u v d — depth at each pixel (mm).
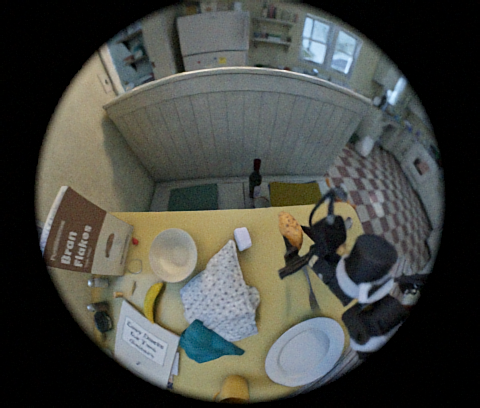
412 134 1194
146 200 769
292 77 335
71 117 175
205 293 266
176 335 215
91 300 212
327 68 1246
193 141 611
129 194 599
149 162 693
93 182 347
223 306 249
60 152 168
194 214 423
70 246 133
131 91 304
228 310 246
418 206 1223
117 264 283
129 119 420
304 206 439
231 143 646
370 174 1564
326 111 459
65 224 128
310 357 173
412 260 767
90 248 194
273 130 581
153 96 360
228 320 238
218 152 695
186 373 149
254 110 487
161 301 276
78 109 193
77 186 263
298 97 420
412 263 745
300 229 283
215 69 314
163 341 196
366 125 1689
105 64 205
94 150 333
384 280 78
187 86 360
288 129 572
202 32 596
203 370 164
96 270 196
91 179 335
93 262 193
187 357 186
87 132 274
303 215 421
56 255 89
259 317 267
